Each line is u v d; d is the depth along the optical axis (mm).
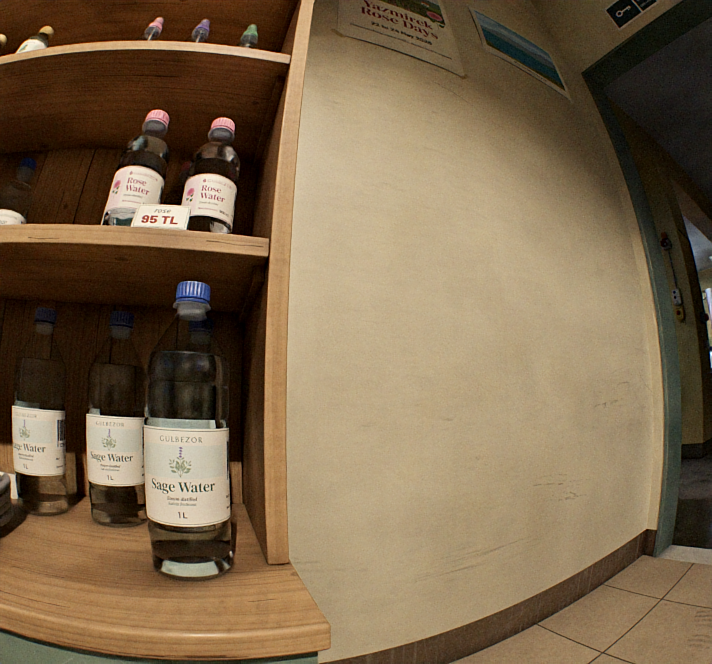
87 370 499
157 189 392
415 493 684
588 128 1240
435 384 737
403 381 712
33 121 415
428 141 848
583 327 952
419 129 845
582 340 941
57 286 422
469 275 816
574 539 832
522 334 849
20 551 221
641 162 2689
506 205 909
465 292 803
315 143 730
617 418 965
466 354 777
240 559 331
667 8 709
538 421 829
